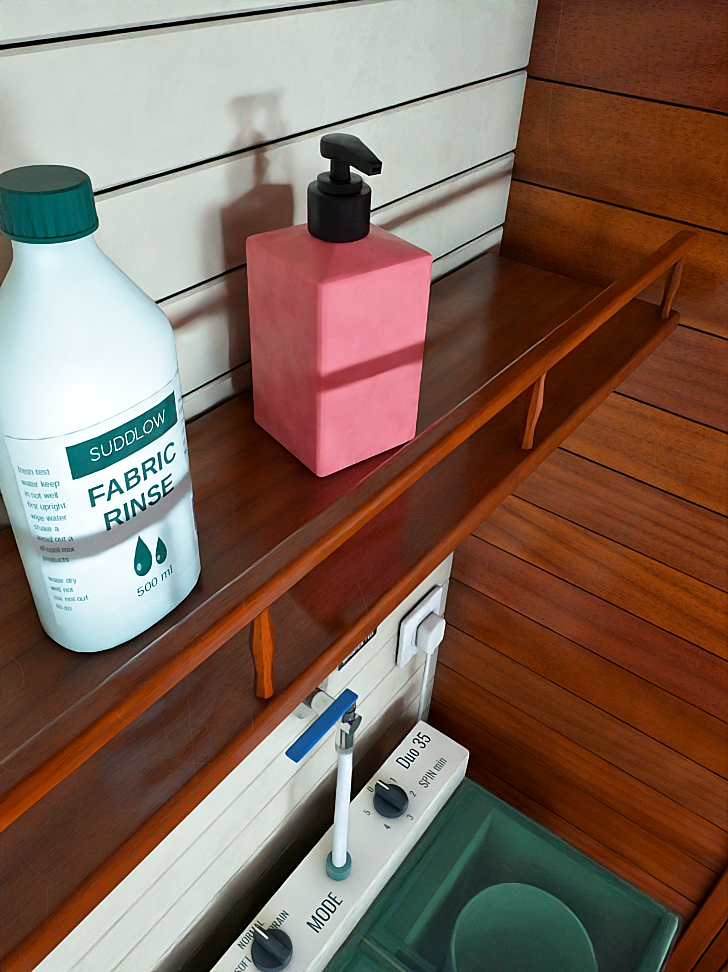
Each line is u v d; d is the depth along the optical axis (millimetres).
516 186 764
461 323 656
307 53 483
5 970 269
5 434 296
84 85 375
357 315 430
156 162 426
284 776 905
